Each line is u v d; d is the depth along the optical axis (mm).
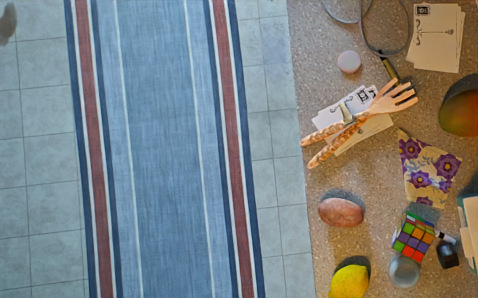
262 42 2160
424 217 1220
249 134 2134
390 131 1234
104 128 2132
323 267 1212
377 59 1246
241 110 2137
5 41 2160
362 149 1231
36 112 2140
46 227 2109
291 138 2133
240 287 2088
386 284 1209
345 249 1215
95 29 2160
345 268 1167
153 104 2138
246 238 2101
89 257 2096
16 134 2134
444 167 1227
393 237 1194
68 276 2095
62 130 2135
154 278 2091
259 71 2152
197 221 2106
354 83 1242
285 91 2146
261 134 2134
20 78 2150
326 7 1248
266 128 2136
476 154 1230
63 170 2124
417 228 1131
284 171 2123
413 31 1250
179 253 2098
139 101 2139
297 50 1247
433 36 1249
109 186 2116
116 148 2126
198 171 2120
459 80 1242
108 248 2099
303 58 1246
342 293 1141
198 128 2132
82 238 2105
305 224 2109
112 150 2126
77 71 2148
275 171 2123
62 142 2132
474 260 1125
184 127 2132
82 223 2109
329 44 1248
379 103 1215
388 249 1215
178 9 2166
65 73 2151
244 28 2164
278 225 2109
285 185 2120
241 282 2090
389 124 1235
